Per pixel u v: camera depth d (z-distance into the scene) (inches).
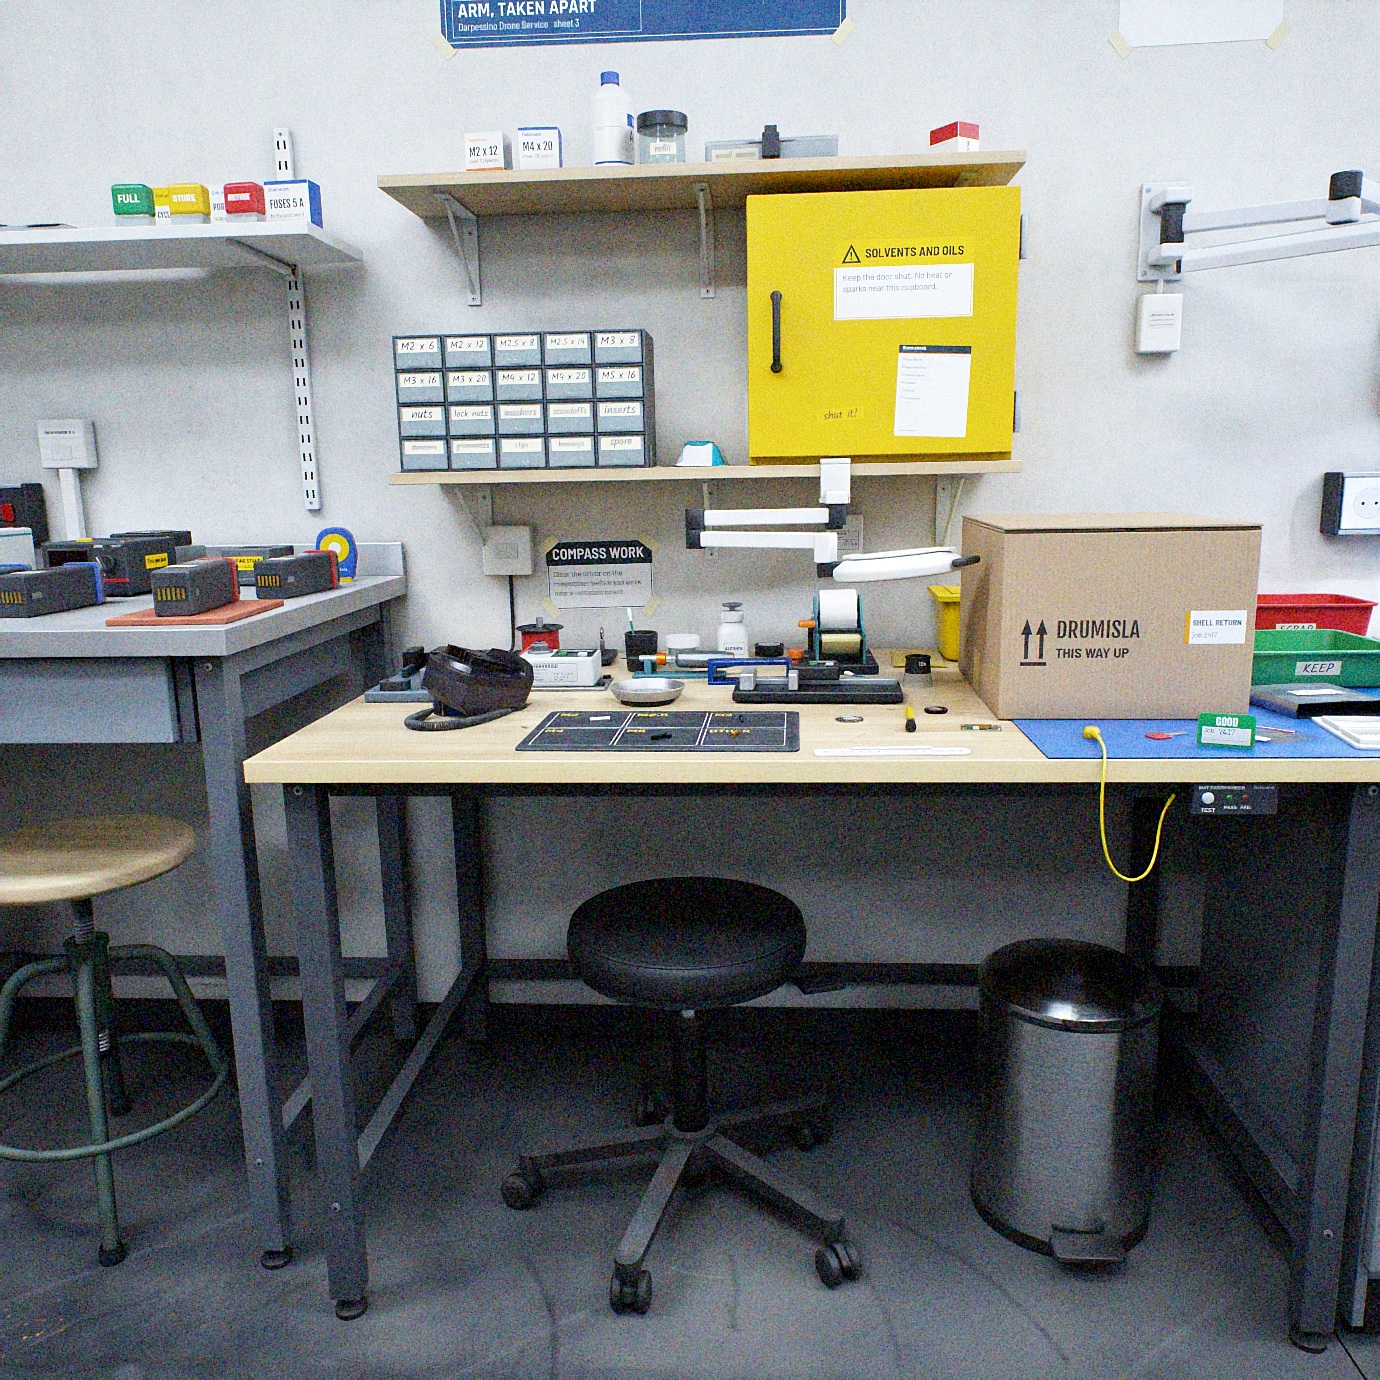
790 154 66.59
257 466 79.58
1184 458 75.20
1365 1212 53.39
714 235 74.50
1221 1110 64.19
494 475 68.30
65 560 68.58
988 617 58.39
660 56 72.60
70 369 79.15
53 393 79.57
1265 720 54.36
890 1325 56.87
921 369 65.70
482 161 69.30
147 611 58.01
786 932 60.41
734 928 61.03
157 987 88.12
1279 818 61.93
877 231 64.41
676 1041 63.74
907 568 56.78
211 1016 88.11
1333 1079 51.76
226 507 80.31
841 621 70.80
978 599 61.60
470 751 51.77
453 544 79.71
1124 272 73.22
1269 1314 57.09
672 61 72.61
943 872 81.93
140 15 74.28
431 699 63.01
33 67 75.38
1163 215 70.20
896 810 81.27
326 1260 62.42
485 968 83.24
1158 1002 60.15
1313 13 69.59
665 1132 64.97
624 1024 85.83
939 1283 59.72
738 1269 61.06
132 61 74.88
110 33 74.63
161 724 55.61
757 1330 56.71
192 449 79.66
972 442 66.31
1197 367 74.04
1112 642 54.40
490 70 73.47
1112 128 71.61
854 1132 73.41
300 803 52.60
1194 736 51.50
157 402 79.19
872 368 65.89
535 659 65.33
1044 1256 61.59
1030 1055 60.15
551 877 84.09
